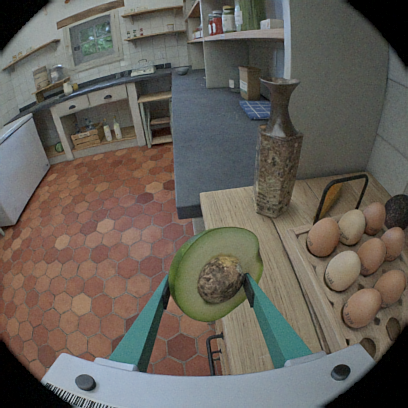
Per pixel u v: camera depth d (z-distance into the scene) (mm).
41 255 1389
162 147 2533
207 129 742
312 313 221
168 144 2577
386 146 361
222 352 533
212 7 905
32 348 788
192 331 985
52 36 1783
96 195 1930
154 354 884
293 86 228
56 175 2323
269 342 88
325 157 414
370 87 306
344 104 335
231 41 1061
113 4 1725
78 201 1883
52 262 1343
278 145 271
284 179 304
